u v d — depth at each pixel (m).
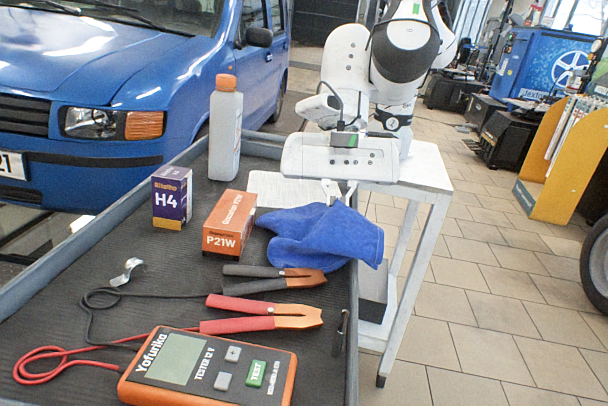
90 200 1.619
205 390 0.367
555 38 4.517
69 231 2.792
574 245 2.624
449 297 1.910
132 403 0.369
